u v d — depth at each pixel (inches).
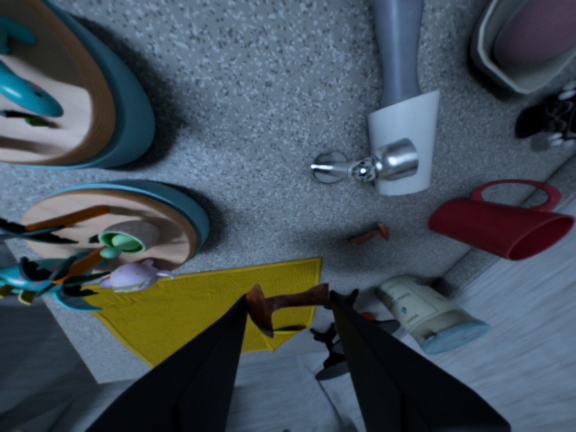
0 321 34.87
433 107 4.98
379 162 4.34
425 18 5.26
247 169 6.66
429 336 9.63
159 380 2.13
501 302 11.92
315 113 6.07
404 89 5.02
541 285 10.53
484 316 12.57
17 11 2.67
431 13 5.22
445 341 9.70
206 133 5.75
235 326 3.54
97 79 3.37
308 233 9.12
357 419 21.23
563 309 9.70
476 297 13.15
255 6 4.44
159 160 5.90
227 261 9.06
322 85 5.66
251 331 13.54
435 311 10.22
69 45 3.00
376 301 15.12
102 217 4.62
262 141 6.23
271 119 5.90
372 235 9.33
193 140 5.78
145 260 5.51
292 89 5.56
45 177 5.53
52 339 33.79
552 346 9.82
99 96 3.45
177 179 6.35
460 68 6.22
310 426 29.58
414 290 11.82
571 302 9.52
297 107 5.86
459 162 8.55
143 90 4.69
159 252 5.57
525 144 8.76
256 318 3.67
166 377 2.16
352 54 5.38
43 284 3.96
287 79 5.40
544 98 7.55
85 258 3.89
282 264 9.96
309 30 4.89
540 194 10.76
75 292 3.47
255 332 13.76
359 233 9.91
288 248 9.43
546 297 10.29
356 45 5.28
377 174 4.57
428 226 10.77
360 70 5.65
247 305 4.11
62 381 28.62
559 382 9.43
